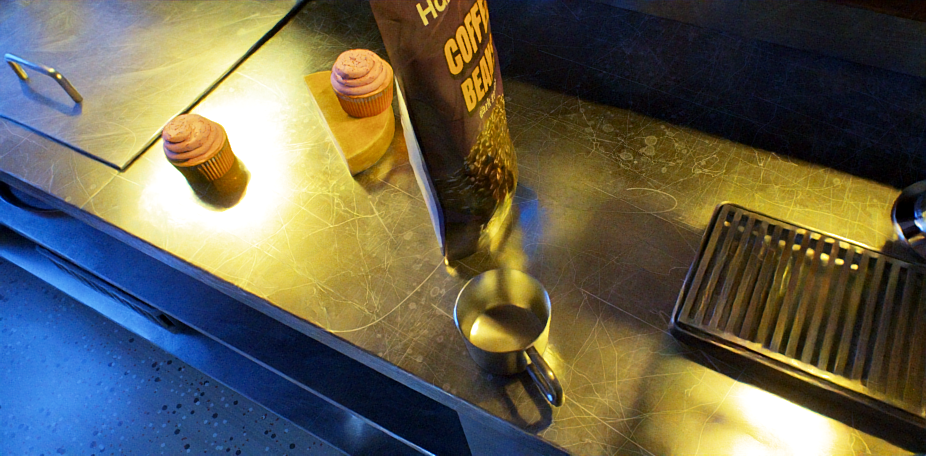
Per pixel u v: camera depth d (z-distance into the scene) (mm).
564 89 694
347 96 630
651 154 628
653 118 657
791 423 463
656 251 561
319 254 590
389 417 952
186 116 639
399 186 631
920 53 641
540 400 489
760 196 586
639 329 518
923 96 643
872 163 598
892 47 650
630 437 467
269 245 601
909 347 485
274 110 714
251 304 593
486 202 534
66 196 662
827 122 633
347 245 593
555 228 585
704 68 695
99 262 1175
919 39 632
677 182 604
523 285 513
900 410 441
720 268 517
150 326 1465
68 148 705
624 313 527
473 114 462
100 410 1487
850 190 582
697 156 621
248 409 1457
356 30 789
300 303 560
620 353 507
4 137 725
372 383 987
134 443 1432
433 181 498
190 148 624
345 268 578
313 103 708
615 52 723
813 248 543
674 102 668
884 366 478
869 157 603
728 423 467
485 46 455
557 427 476
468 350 510
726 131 637
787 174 599
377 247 589
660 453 459
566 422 478
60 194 664
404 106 437
